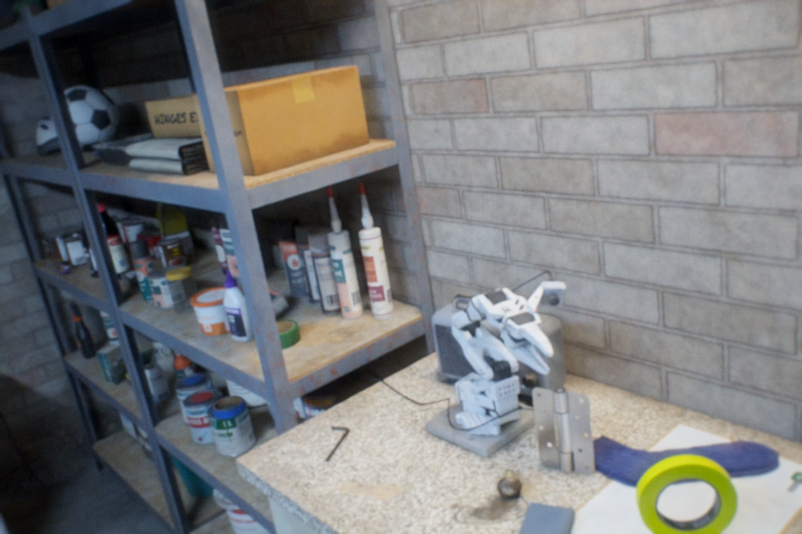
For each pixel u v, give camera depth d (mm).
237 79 2101
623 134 1203
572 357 1449
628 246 1265
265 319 1437
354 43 1653
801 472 1059
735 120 1057
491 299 1162
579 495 1097
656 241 1220
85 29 2007
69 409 3147
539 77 1295
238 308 1701
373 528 1101
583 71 1223
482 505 1111
